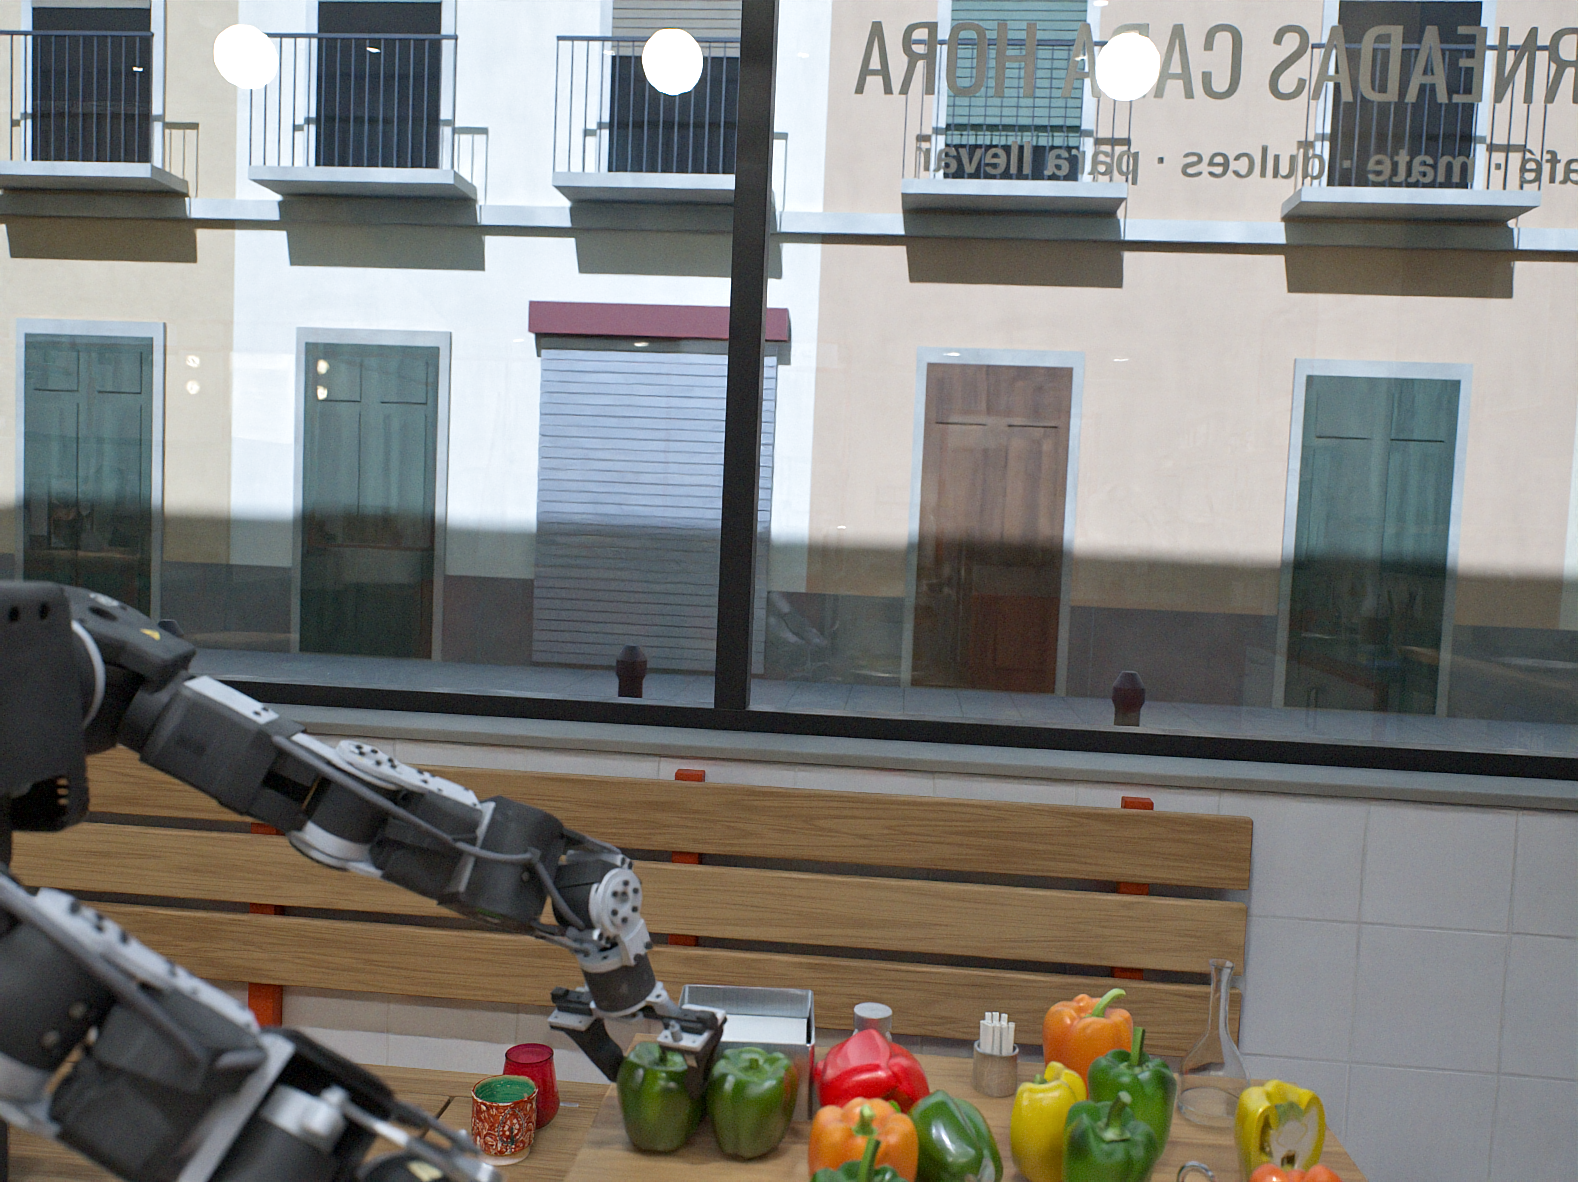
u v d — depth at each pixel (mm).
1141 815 1719
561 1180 1594
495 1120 1610
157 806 1850
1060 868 1734
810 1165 1000
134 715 897
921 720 1924
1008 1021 1753
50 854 1870
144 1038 558
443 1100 1792
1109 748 1900
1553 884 1727
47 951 548
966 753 1837
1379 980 1756
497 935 1817
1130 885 1748
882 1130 992
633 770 1836
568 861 1079
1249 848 1709
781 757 1803
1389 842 1744
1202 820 1712
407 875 951
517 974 1815
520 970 1814
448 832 956
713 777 1826
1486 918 1738
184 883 1853
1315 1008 1766
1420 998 1752
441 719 1929
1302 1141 1080
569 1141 1692
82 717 857
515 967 1814
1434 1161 1764
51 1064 553
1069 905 1736
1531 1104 1747
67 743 811
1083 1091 1090
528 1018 1874
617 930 1028
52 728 794
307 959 1843
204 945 1856
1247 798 1758
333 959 1839
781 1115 1090
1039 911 1740
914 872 1807
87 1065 559
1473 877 1736
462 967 1822
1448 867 1738
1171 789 1767
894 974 1764
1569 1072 1740
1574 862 1723
